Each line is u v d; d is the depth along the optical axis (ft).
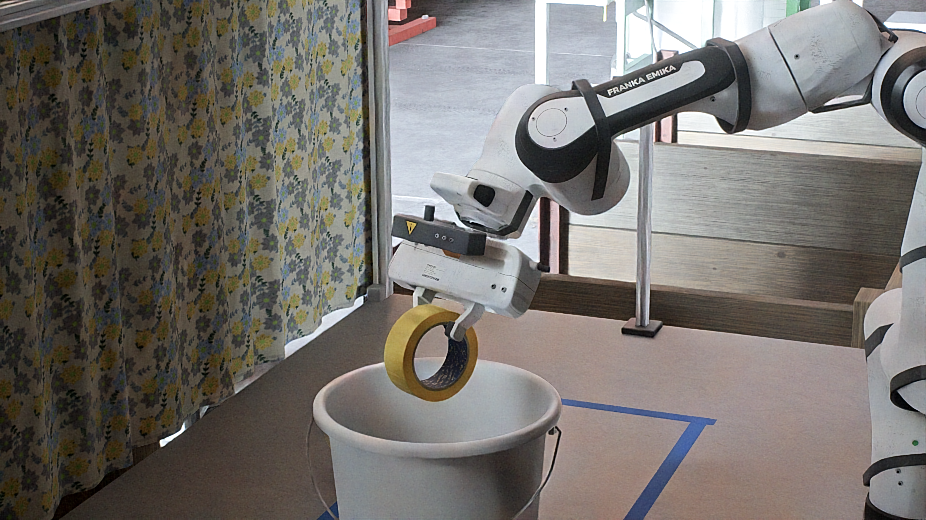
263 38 9.704
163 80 8.861
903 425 7.168
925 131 6.544
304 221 10.444
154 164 8.796
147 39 8.637
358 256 11.244
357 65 10.914
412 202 22.782
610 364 10.144
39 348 8.095
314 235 10.621
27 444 8.068
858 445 9.015
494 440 6.775
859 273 15.154
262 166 9.879
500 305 6.741
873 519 7.243
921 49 6.554
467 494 6.859
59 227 8.155
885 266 15.058
